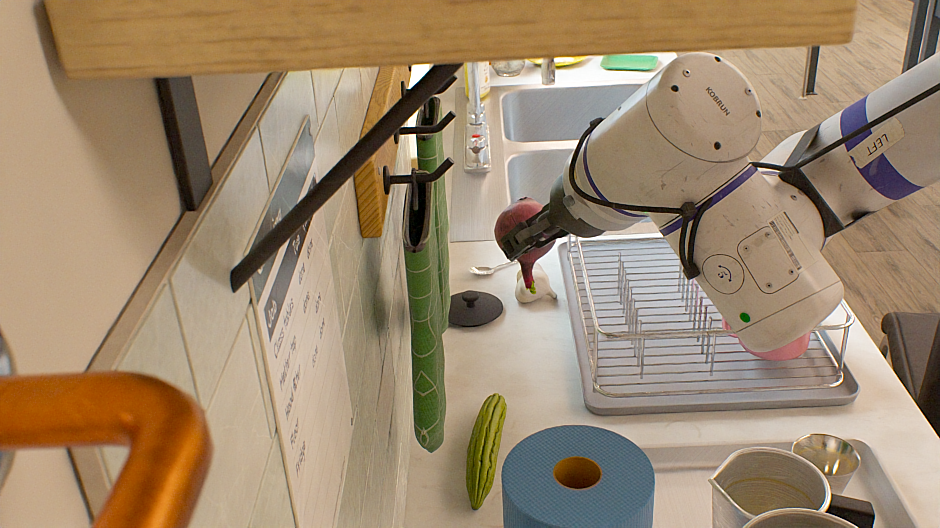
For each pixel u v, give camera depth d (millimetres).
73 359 261
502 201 1722
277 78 503
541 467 789
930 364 1715
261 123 451
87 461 255
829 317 1333
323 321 578
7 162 230
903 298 3053
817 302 762
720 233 767
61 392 190
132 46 250
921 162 787
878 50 5443
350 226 721
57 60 260
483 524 1006
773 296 764
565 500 753
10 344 228
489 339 1323
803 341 1194
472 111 1905
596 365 1170
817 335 1252
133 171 311
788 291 761
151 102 331
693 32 249
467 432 1144
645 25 248
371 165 742
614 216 859
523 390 1214
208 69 253
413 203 811
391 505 902
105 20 246
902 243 3382
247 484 397
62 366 254
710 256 777
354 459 689
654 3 246
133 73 253
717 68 754
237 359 391
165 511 161
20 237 235
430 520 1015
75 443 192
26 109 241
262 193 446
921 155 782
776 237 765
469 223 1648
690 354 1226
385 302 929
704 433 1122
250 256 380
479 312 1363
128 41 249
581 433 826
